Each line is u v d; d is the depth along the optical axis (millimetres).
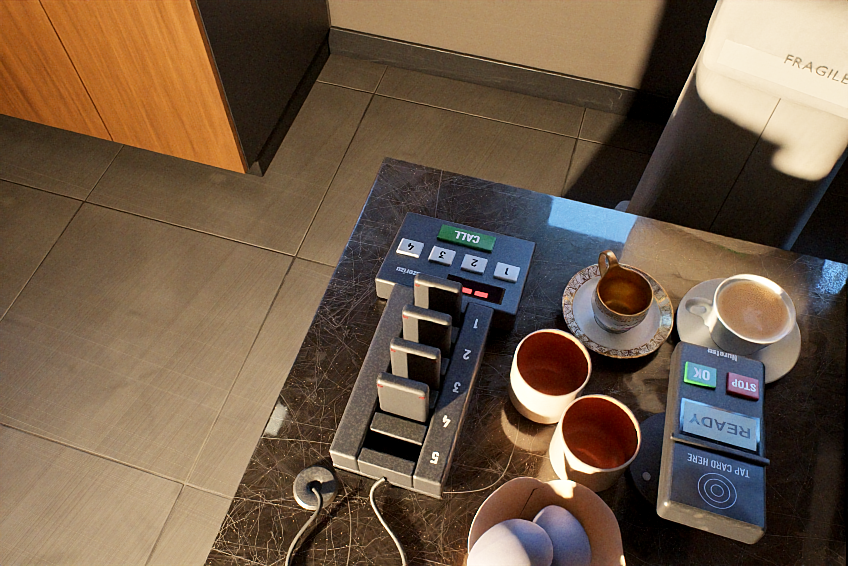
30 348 1708
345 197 1940
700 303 822
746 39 802
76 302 1773
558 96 2099
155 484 1537
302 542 739
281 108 1954
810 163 921
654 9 1797
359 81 2170
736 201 1013
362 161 2006
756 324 802
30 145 2043
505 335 862
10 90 1855
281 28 1831
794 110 882
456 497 762
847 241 1856
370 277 905
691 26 1805
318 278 1807
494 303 834
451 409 758
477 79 2139
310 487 768
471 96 2135
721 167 987
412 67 2176
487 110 2105
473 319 815
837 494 762
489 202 966
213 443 1585
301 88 2078
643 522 747
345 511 755
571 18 1888
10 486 1537
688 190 1039
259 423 1608
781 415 808
